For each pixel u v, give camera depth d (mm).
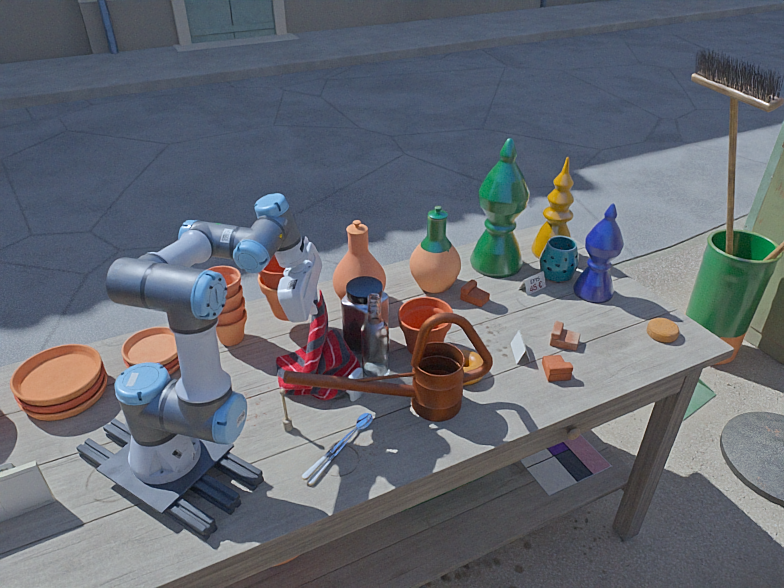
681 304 2982
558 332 1465
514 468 1895
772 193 2457
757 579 1829
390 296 1661
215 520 1091
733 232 2506
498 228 1682
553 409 1313
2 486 1053
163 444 1086
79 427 1273
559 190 1713
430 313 1480
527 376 1399
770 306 2591
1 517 1084
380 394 1352
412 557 1651
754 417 2300
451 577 1836
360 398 1342
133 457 1103
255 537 1063
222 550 1043
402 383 1381
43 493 1101
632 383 1379
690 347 1483
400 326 1409
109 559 1030
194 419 999
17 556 1035
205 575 1029
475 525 1731
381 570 1620
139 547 1048
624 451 2231
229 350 1479
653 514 2014
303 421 1286
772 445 2173
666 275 3193
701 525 1980
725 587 1810
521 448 1345
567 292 1675
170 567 1018
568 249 1741
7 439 1247
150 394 1020
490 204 1625
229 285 1378
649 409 2404
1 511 1078
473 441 1240
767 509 2029
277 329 1543
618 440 2274
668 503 2049
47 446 1232
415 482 1165
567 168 1684
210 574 1034
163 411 1020
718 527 1974
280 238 1128
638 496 1807
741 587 1809
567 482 1850
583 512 2020
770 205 2477
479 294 1627
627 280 1724
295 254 1193
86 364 1359
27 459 1205
